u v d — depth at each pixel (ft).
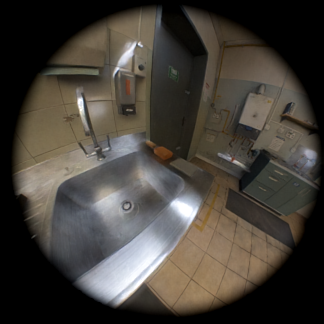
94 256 0.480
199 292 0.798
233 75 2.857
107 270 0.232
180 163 1.303
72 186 0.824
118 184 1.575
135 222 1.130
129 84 0.974
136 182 1.893
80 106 0.393
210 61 2.456
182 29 1.067
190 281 1.076
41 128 0.463
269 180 2.438
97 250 0.593
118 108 1.212
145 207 1.396
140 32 0.601
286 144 2.201
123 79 0.867
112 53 0.645
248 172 3.990
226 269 1.192
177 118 3.943
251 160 3.973
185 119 4.446
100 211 1.139
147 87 1.471
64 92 0.524
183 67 2.420
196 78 2.947
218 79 3.381
